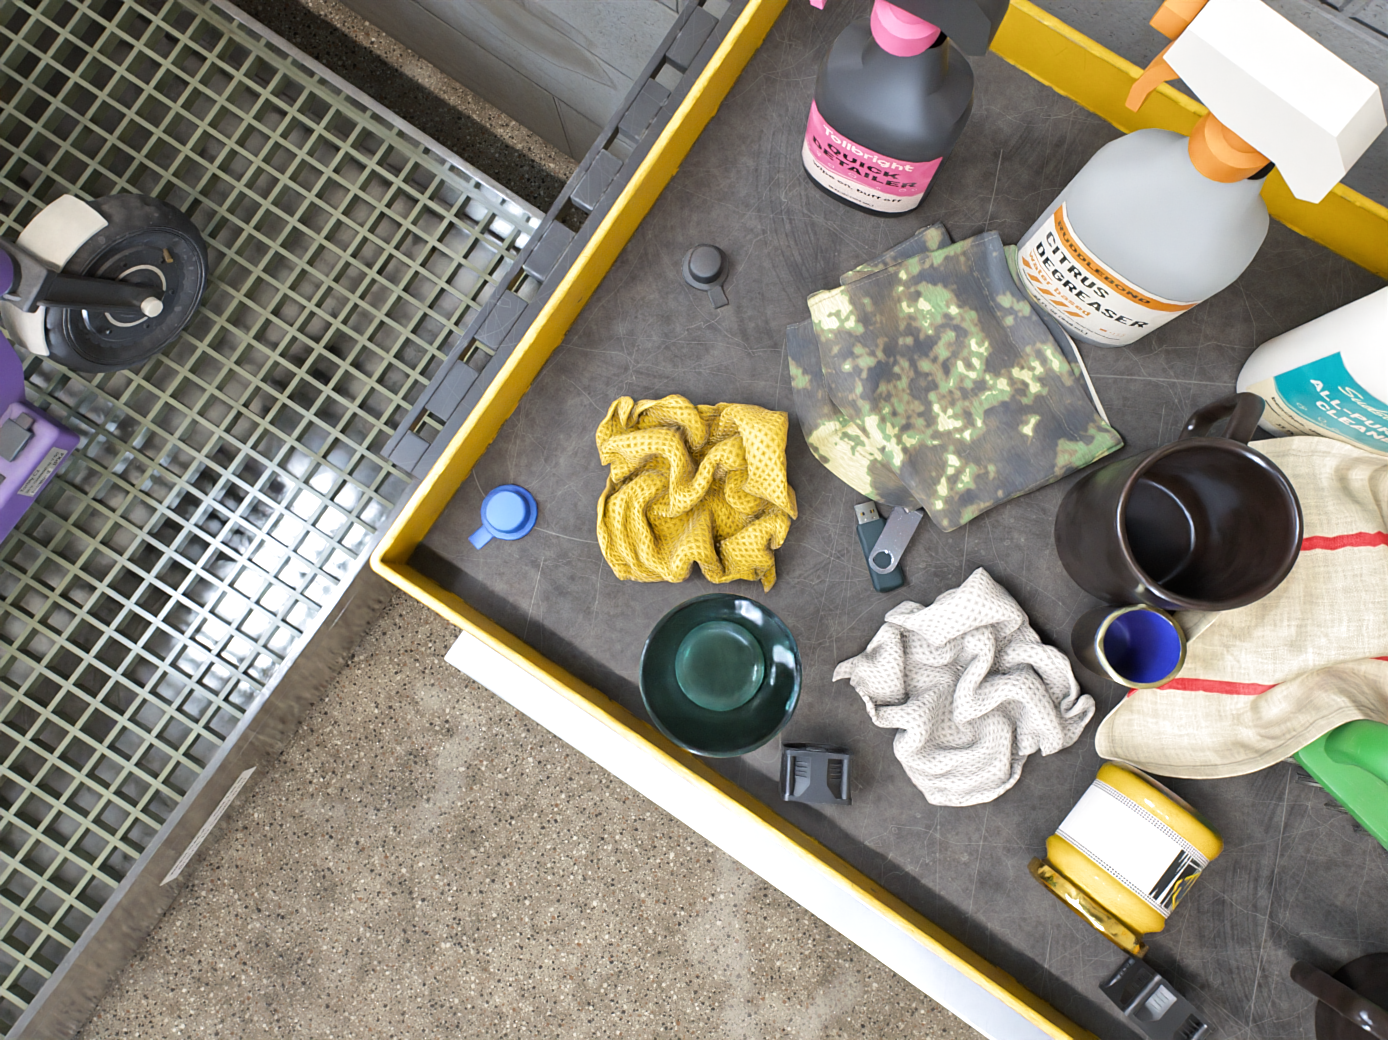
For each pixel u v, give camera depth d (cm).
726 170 71.4
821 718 68.6
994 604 64.7
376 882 156.5
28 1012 132.0
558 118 151.1
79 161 160.9
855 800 68.2
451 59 157.3
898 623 66.0
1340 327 59.2
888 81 57.1
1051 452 68.4
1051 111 71.4
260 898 156.6
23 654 137.7
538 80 142.3
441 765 157.6
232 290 140.9
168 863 140.6
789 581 69.3
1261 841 67.7
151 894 142.5
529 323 67.8
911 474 67.8
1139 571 58.3
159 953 156.2
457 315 140.4
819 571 69.3
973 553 69.3
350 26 166.3
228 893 156.7
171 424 157.8
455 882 156.3
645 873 156.0
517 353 65.6
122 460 139.9
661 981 154.9
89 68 144.1
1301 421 65.2
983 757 66.3
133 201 124.6
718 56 66.9
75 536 156.7
